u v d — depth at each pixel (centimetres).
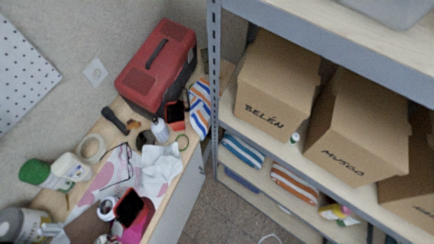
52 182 62.2
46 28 55.2
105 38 74.0
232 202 153.3
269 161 112.7
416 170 52.3
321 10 31.1
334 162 59.6
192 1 91.6
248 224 147.0
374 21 30.5
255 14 33.9
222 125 74.4
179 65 80.2
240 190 148.0
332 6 31.7
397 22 30.7
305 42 32.3
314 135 61.8
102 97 82.6
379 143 48.8
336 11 31.1
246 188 148.9
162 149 78.7
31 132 61.1
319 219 100.3
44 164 59.4
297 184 102.4
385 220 59.6
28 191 66.8
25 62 51.9
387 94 56.0
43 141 65.6
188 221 145.8
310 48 32.6
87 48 68.7
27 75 53.3
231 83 80.1
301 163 66.4
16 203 64.4
